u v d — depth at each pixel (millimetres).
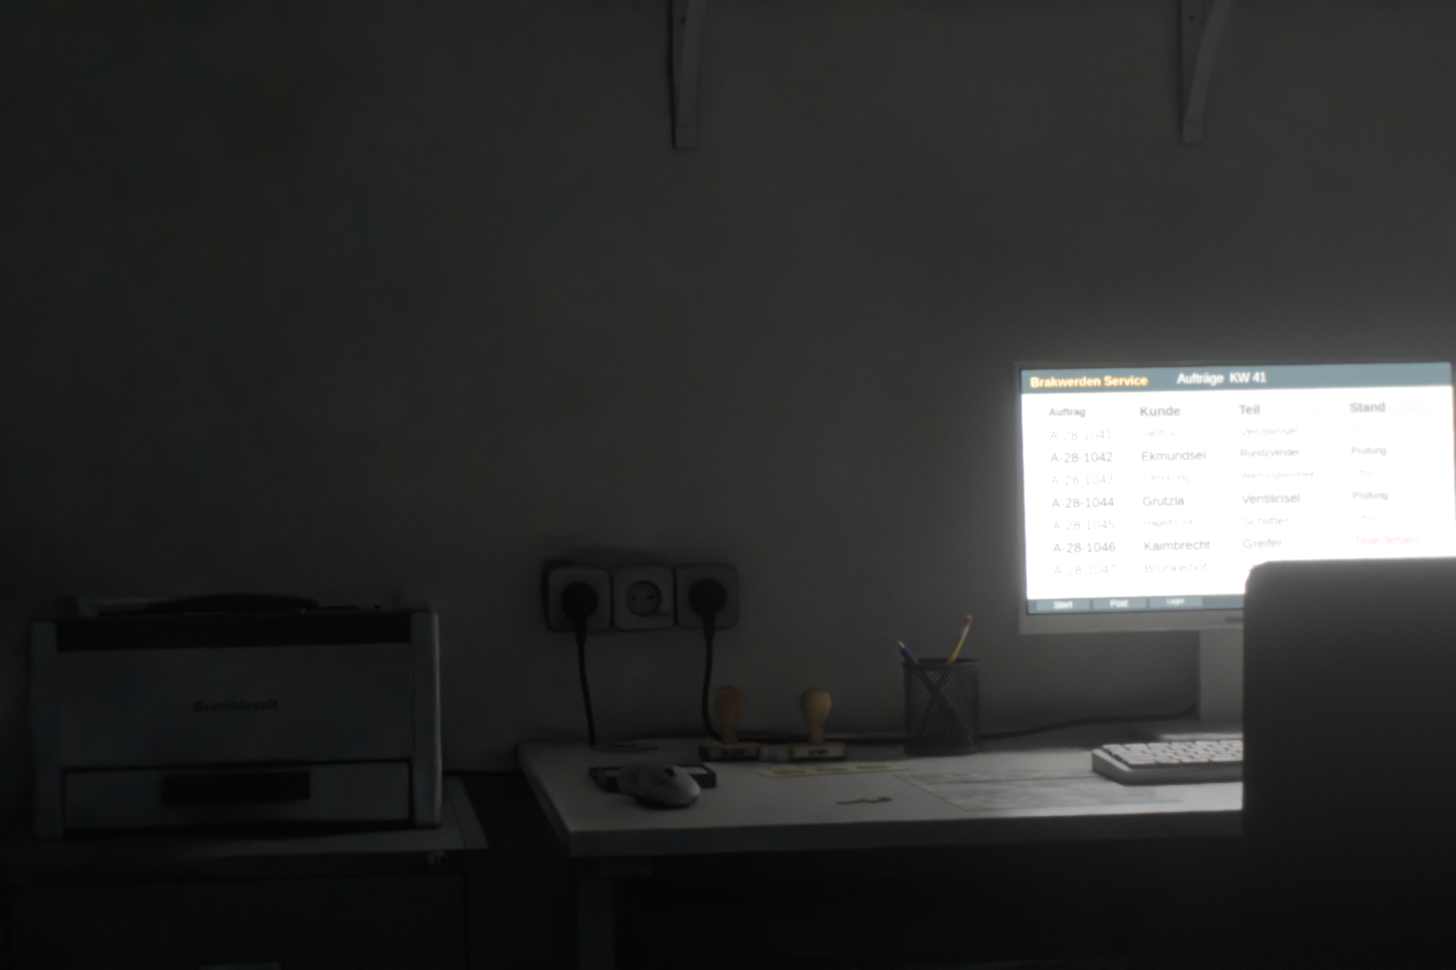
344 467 3906
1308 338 4036
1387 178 4041
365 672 3436
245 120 3880
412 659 3442
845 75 3960
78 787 3404
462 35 3906
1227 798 3346
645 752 3815
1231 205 4019
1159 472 3821
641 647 3954
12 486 3862
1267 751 3173
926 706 3996
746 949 3373
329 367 3900
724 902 3664
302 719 3430
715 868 3808
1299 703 3144
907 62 3968
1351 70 4031
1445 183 4049
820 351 3967
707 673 3902
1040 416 3807
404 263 3906
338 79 3891
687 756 3771
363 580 3913
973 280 3986
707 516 3958
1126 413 3819
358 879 3301
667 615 3911
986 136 3982
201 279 3880
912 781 3515
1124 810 3272
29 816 3596
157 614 3453
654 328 3943
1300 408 3843
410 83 3900
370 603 3731
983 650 4002
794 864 3818
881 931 3460
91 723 3406
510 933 3947
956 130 3977
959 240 3982
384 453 3911
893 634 3988
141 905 3277
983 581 3999
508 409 3926
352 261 3899
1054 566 3803
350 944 3303
